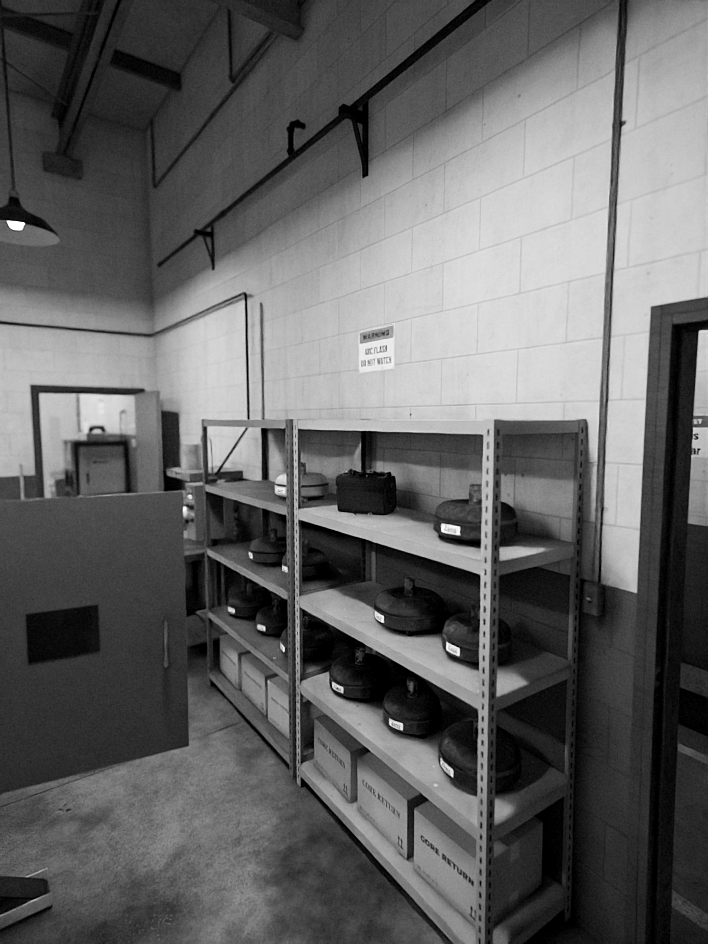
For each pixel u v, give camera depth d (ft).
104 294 18.601
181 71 15.740
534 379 6.575
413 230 8.181
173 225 17.160
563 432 5.833
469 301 7.351
